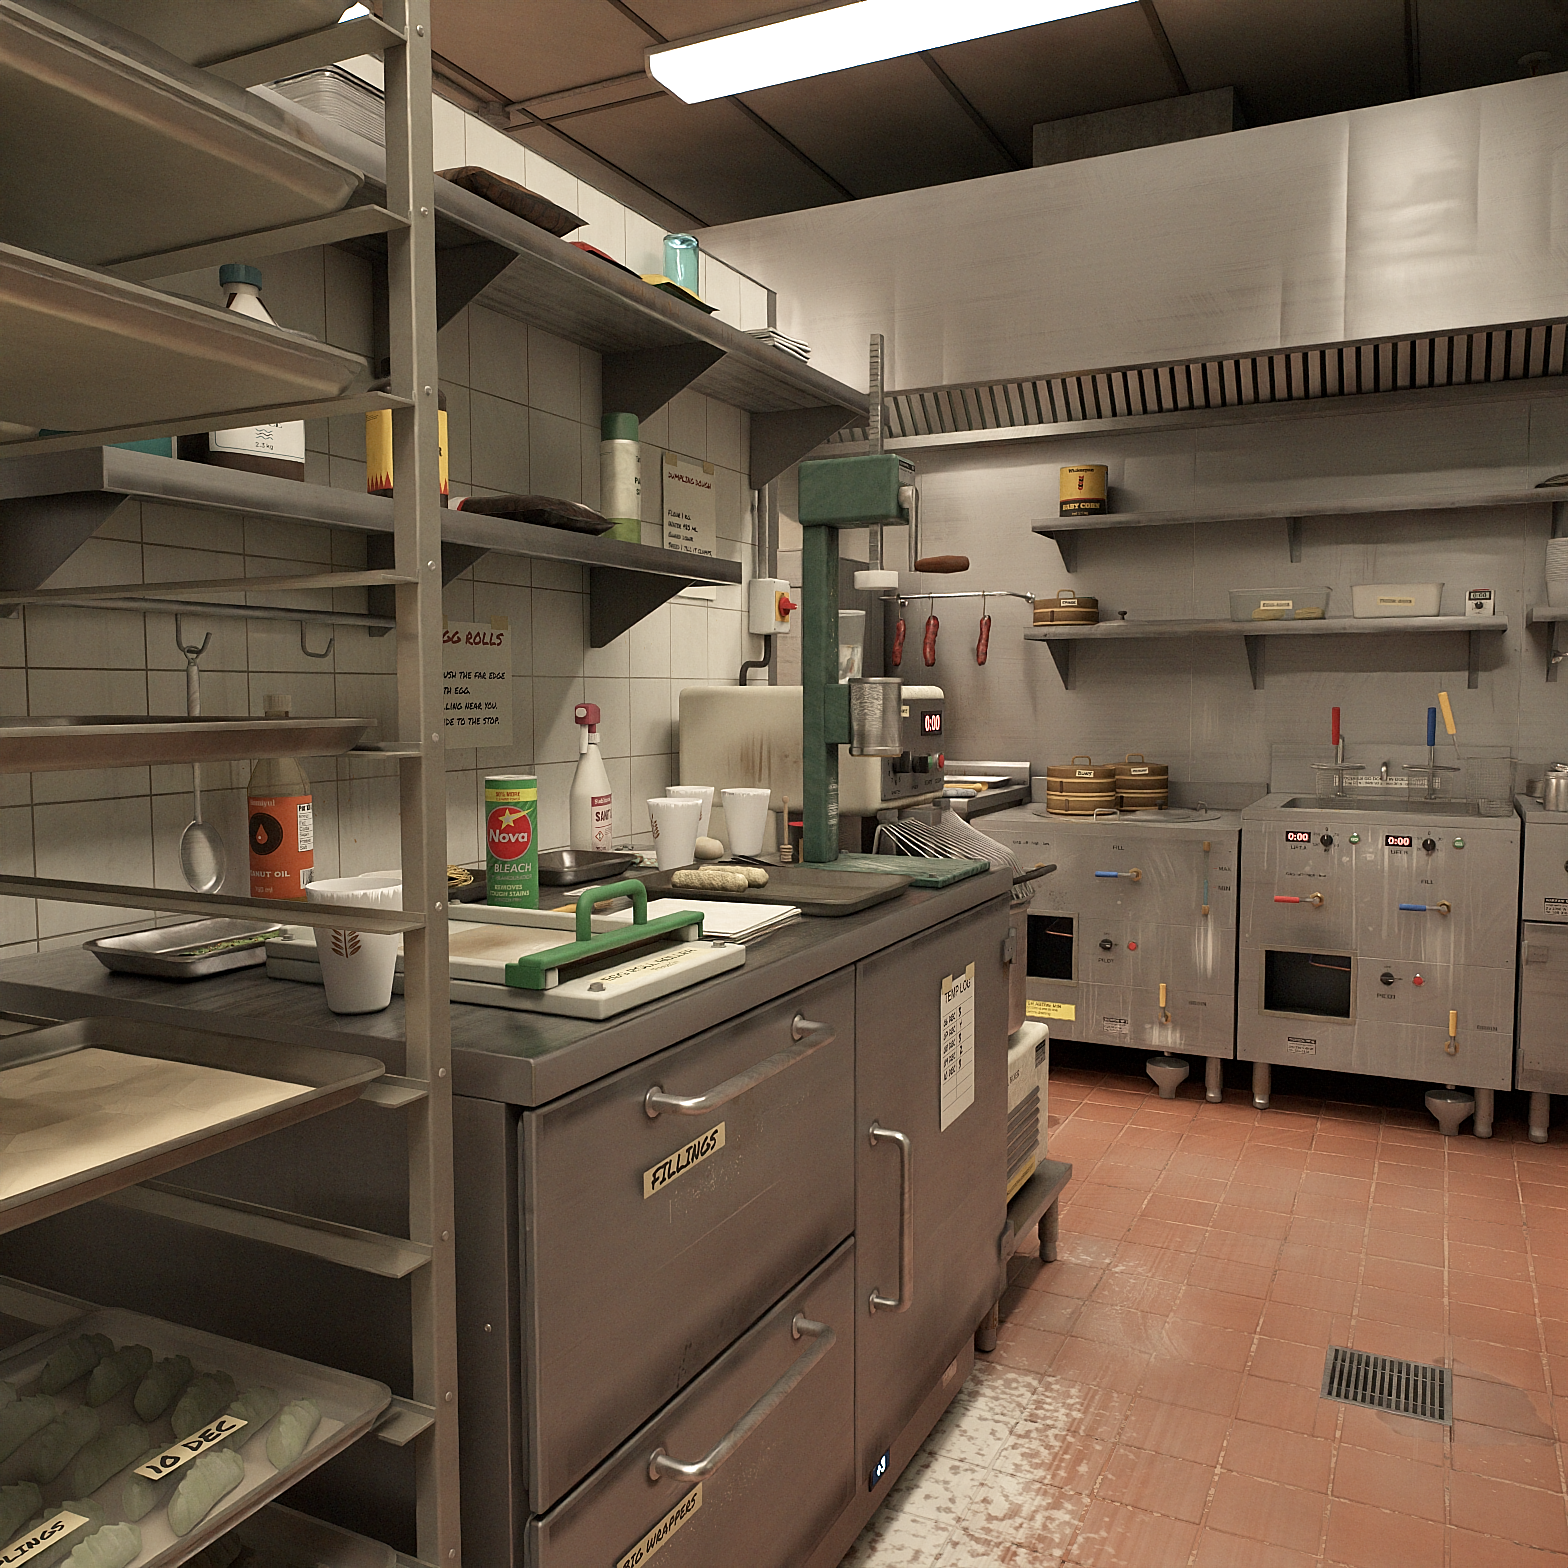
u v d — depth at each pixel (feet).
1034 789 15.226
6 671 4.743
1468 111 10.381
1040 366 12.001
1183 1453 6.799
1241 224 11.171
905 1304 5.495
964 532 15.731
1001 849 8.499
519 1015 3.884
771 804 8.357
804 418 9.491
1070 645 15.246
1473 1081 11.417
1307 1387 7.450
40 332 2.501
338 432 6.124
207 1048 3.425
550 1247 3.528
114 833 5.149
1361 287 10.795
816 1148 5.030
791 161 14.570
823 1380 5.152
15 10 2.257
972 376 12.288
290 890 5.516
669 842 6.862
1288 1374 7.582
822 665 6.898
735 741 8.439
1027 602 15.434
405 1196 3.651
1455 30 11.706
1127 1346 7.910
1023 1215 8.223
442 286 6.086
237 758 2.784
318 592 6.044
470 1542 3.628
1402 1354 7.806
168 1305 4.119
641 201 15.743
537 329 7.430
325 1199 3.788
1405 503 12.810
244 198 2.927
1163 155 11.415
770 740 8.327
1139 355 11.609
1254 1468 6.664
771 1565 4.785
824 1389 5.163
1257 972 12.154
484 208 5.501
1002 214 12.068
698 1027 4.192
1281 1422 7.086
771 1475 4.771
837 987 5.170
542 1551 3.541
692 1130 4.182
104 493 4.375
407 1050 3.237
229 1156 3.954
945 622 15.906
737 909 5.388
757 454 9.676
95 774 5.069
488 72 12.460
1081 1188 10.446
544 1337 3.517
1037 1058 8.715
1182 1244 9.370
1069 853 12.863
